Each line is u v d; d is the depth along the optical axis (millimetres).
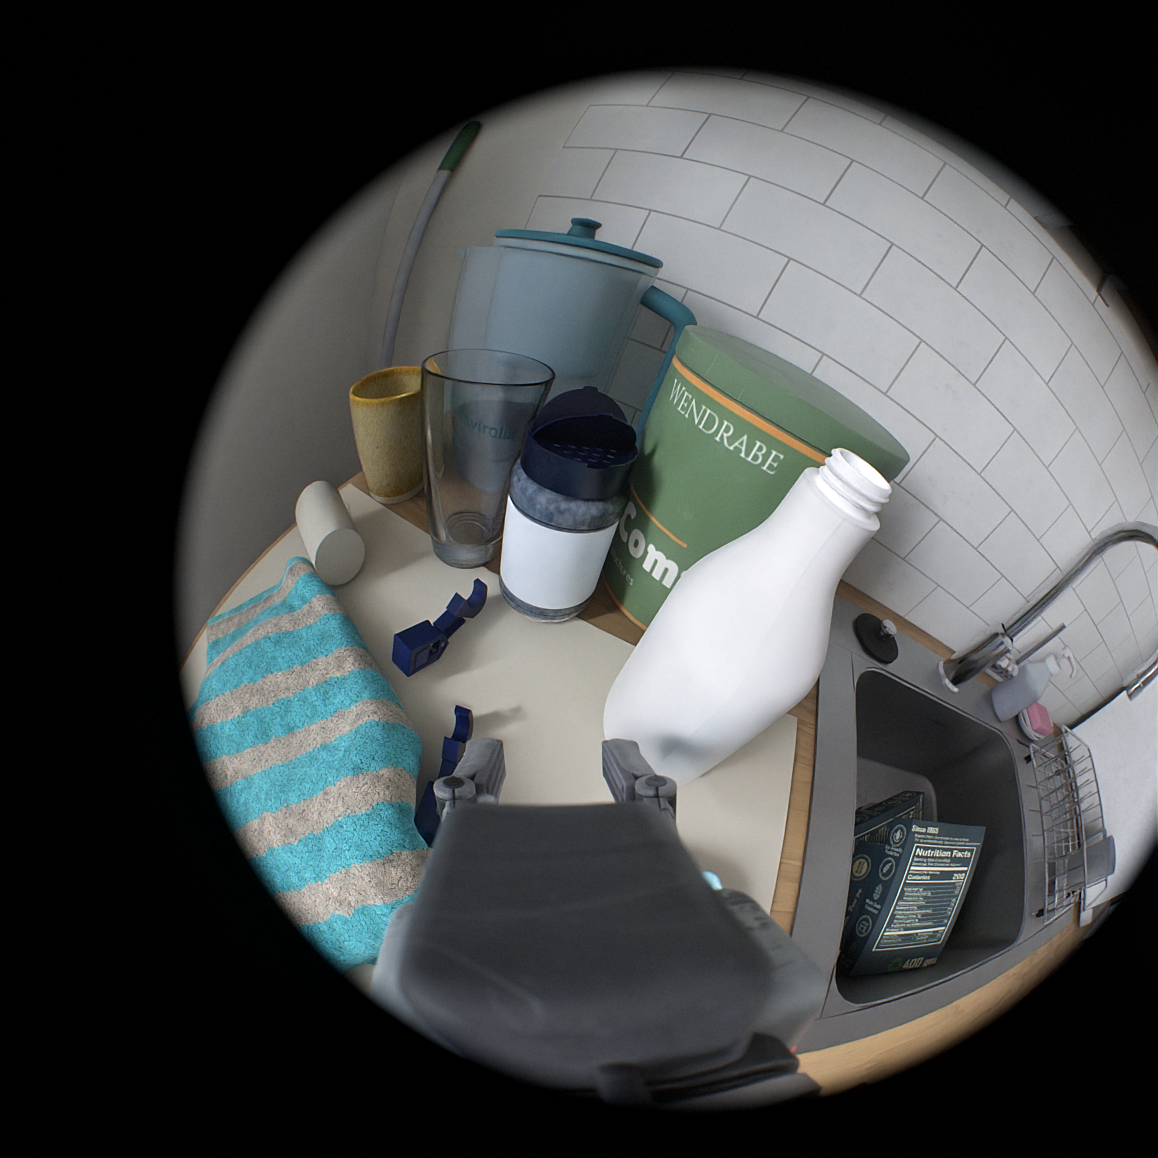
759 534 139
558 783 182
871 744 465
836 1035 93
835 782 254
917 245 184
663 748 157
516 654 222
